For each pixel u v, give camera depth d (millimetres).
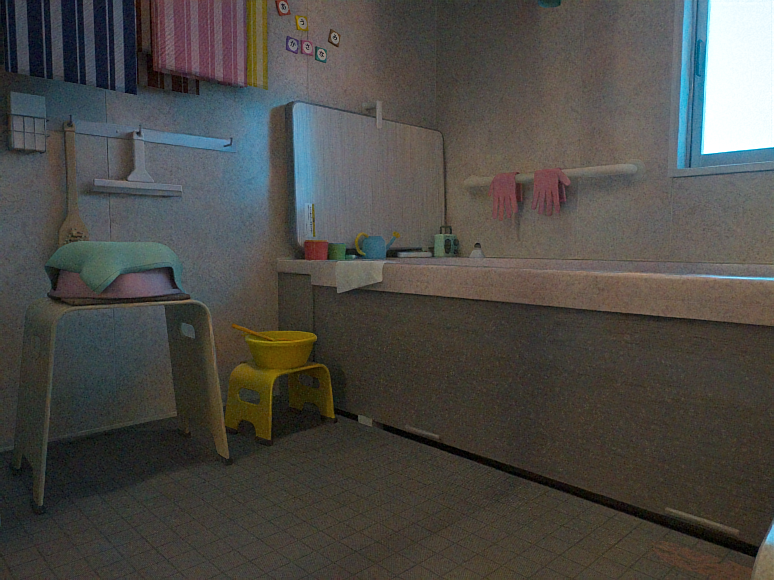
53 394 1476
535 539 1007
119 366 1586
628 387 1095
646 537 1017
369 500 1154
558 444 1209
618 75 1861
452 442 1419
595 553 963
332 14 2018
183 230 1690
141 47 1490
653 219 1808
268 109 1863
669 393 1042
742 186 1628
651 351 1060
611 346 1115
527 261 2019
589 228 1961
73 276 1163
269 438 1458
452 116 2357
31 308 1255
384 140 2137
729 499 981
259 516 1081
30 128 1354
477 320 1343
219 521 1060
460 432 1399
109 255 1149
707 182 1692
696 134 1774
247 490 1195
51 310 1140
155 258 1208
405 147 2216
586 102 1944
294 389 1730
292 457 1382
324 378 1641
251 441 1491
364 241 2010
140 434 1536
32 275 1426
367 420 1633
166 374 1681
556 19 2005
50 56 1286
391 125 2161
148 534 1010
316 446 1459
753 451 951
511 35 2137
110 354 1568
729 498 980
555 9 2005
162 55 1461
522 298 1243
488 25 2207
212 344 1293
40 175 1425
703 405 1002
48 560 925
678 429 1034
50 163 1438
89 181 1504
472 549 971
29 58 1260
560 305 1179
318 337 1788
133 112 1570
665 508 1048
